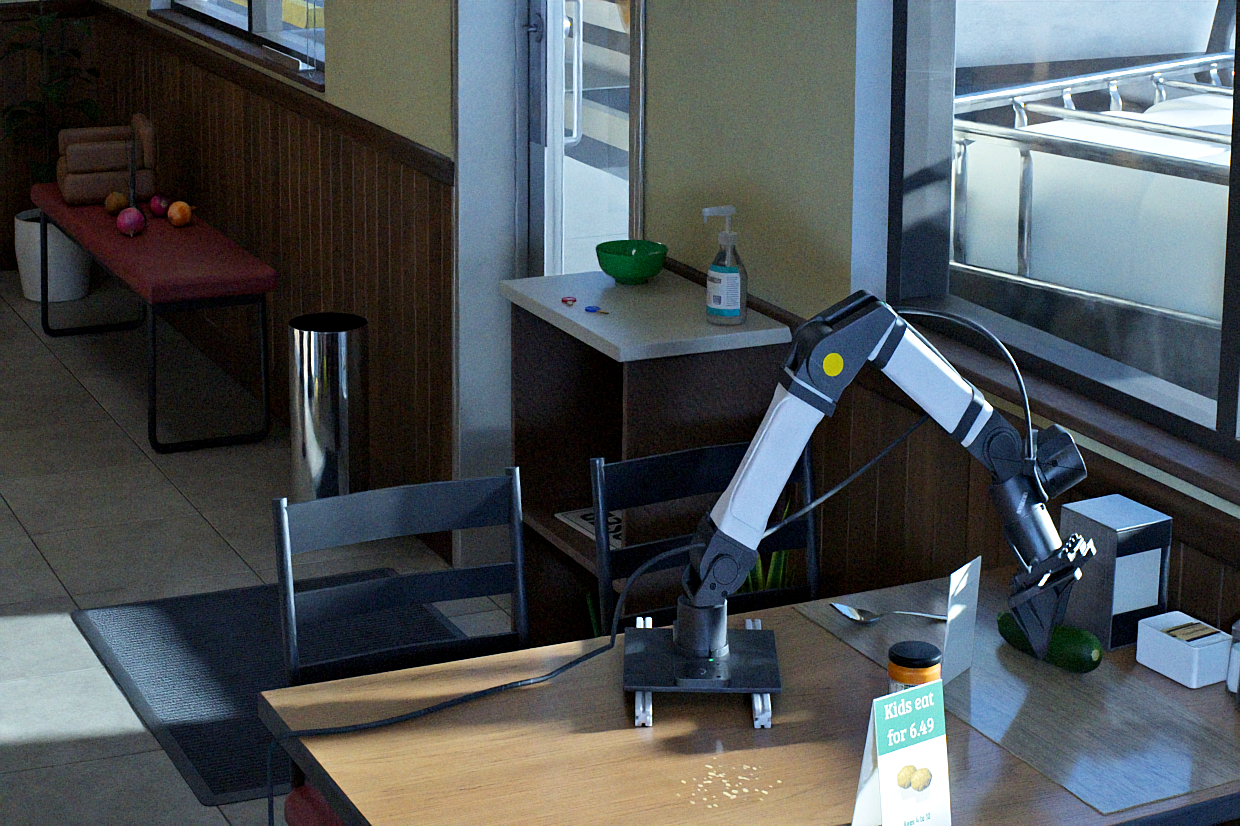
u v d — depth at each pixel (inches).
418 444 237.85
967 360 148.78
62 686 202.40
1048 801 106.03
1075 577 117.84
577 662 120.69
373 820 105.50
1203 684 117.86
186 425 276.41
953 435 118.65
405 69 234.63
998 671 120.60
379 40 240.82
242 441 269.07
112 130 308.66
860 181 159.22
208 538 238.92
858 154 158.83
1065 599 122.01
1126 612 122.96
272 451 266.76
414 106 233.06
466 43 220.66
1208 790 106.42
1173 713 114.75
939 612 128.76
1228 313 128.26
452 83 222.33
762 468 118.18
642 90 186.57
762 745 112.79
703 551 118.54
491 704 117.92
